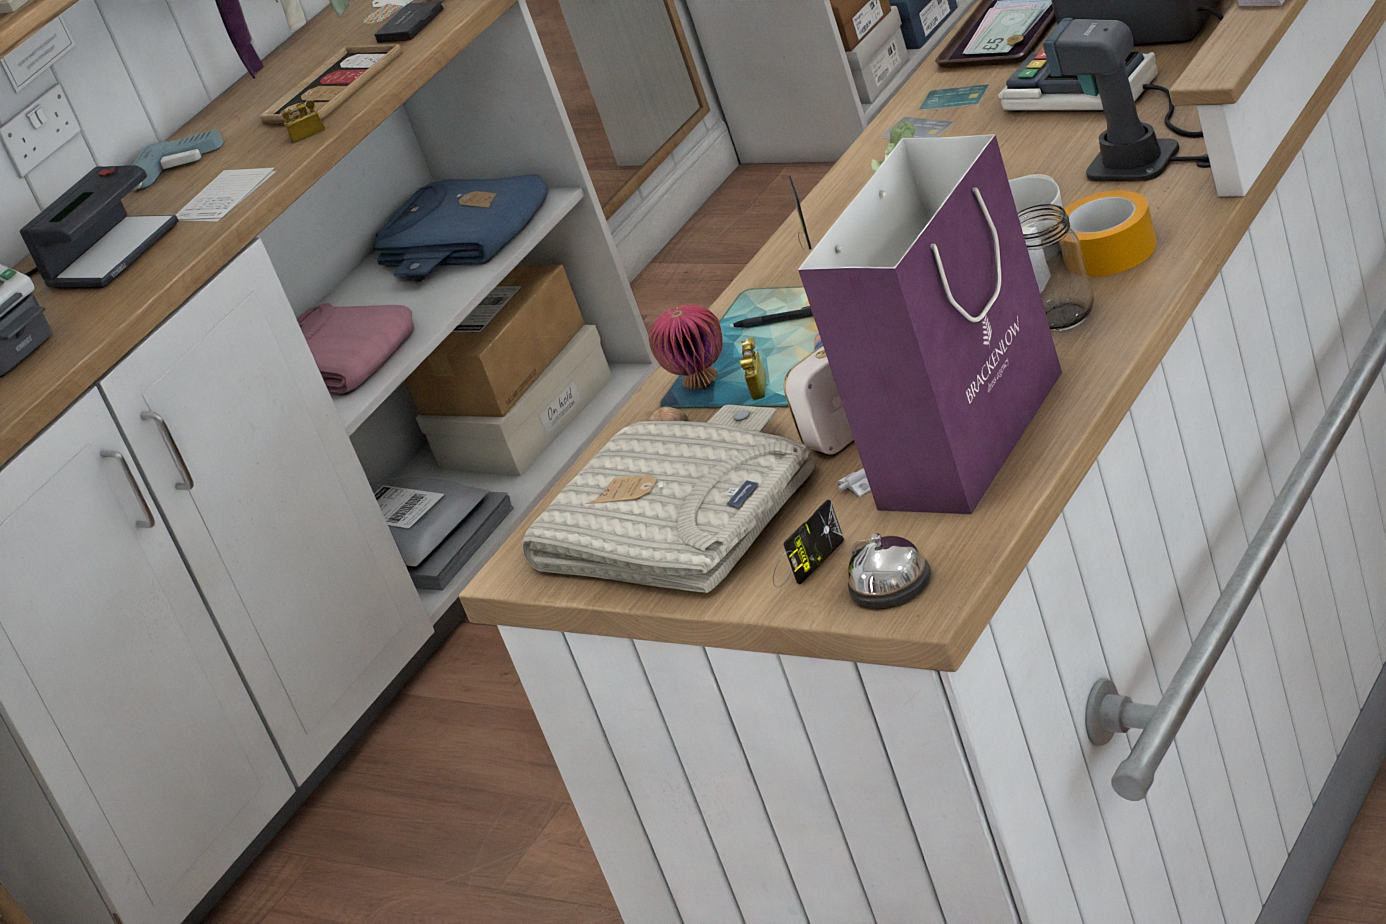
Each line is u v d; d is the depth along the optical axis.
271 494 4.182
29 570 3.788
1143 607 3.034
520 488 4.801
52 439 3.815
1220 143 3.149
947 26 5.914
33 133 4.245
